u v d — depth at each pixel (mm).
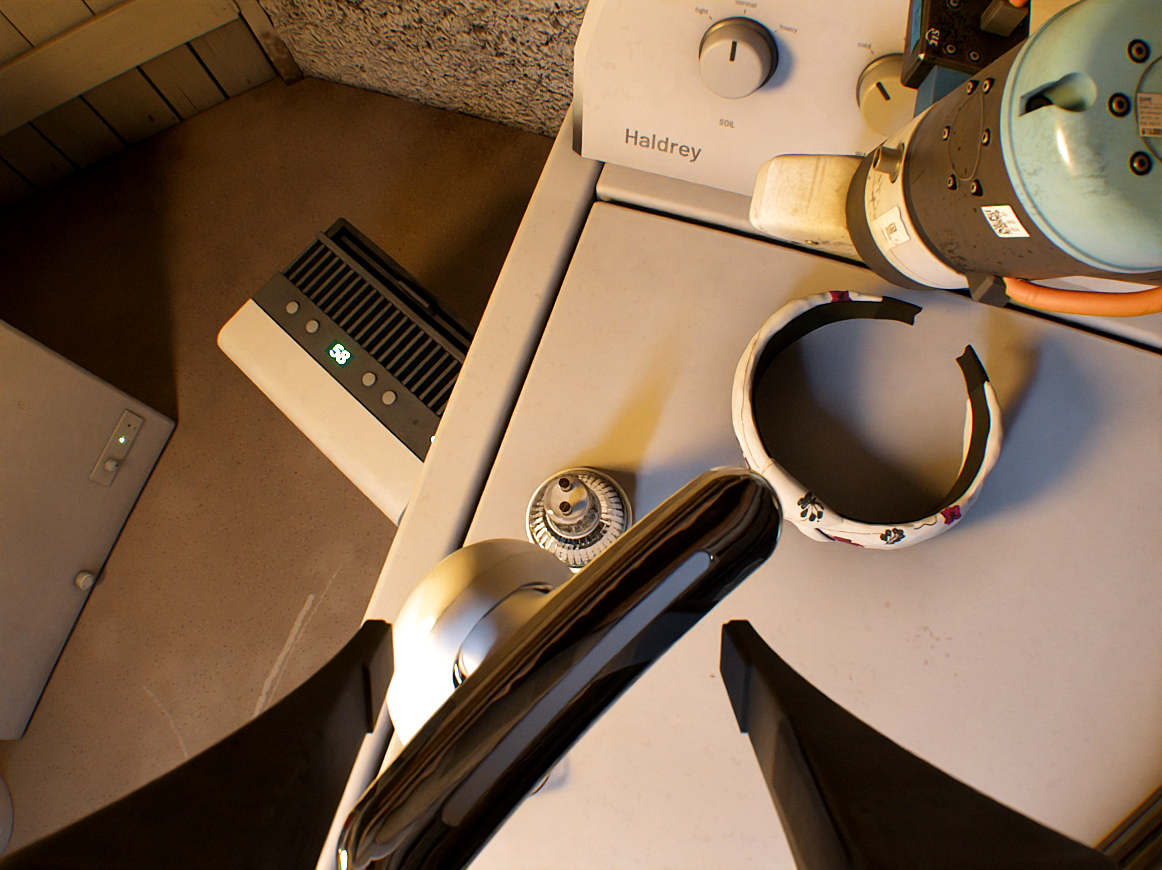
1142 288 493
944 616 463
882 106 453
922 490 486
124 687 1532
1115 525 465
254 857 77
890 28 440
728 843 442
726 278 540
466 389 539
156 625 1561
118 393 1477
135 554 1610
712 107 516
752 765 453
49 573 1456
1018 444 486
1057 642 451
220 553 1589
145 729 1504
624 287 546
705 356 526
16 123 1669
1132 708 434
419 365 1104
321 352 1126
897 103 448
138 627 1564
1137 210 157
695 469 506
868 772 91
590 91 538
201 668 1526
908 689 454
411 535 515
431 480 524
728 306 534
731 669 135
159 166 1890
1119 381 489
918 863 74
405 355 1117
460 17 1489
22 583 1397
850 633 467
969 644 457
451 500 518
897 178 255
